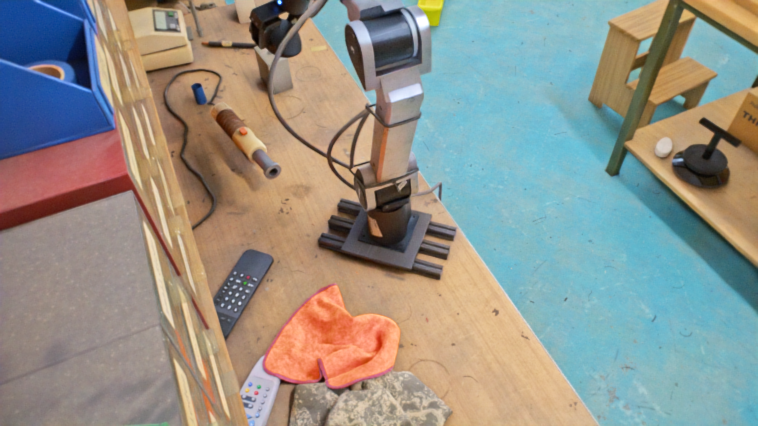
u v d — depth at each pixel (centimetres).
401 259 97.5
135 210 37.0
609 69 247.2
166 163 72.7
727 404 169.6
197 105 131.5
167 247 45.8
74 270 33.9
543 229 215.8
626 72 239.6
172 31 136.1
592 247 209.5
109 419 27.8
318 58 142.7
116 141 41.5
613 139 248.0
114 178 39.0
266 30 92.1
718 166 199.1
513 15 317.6
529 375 85.8
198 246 104.0
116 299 32.4
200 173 116.6
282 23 100.0
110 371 29.5
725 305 191.9
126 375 29.3
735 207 195.8
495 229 216.5
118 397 28.5
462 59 290.9
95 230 35.9
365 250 99.0
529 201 225.4
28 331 31.2
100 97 40.5
